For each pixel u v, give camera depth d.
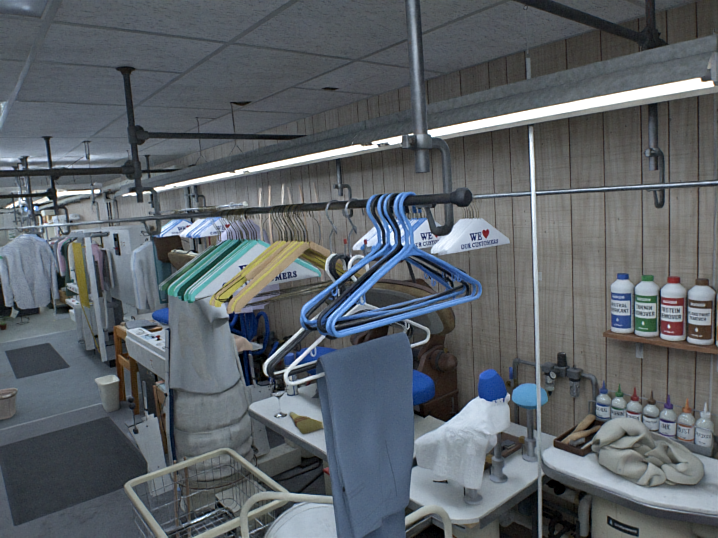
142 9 1.535
